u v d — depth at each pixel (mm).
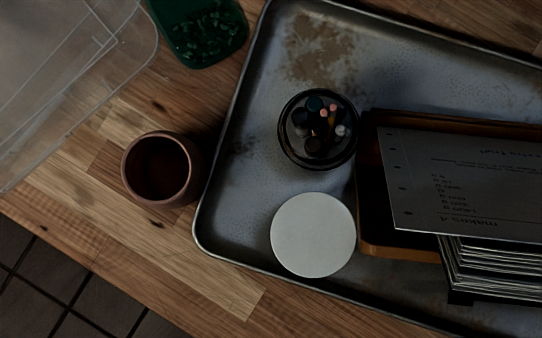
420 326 785
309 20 825
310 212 688
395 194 577
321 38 823
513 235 516
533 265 509
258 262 806
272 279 818
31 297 1747
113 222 828
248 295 818
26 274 1750
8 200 834
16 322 1746
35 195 833
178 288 822
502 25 819
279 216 689
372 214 656
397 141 728
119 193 829
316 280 805
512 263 509
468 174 644
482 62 810
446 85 815
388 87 818
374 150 790
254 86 822
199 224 807
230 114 802
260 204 818
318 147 677
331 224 687
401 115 781
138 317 1734
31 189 833
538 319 800
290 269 687
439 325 790
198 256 822
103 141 832
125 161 726
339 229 687
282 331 815
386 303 801
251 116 823
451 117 785
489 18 820
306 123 686
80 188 831
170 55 833
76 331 1739
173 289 822
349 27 821
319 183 816
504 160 696
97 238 828
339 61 821
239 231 818
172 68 833
